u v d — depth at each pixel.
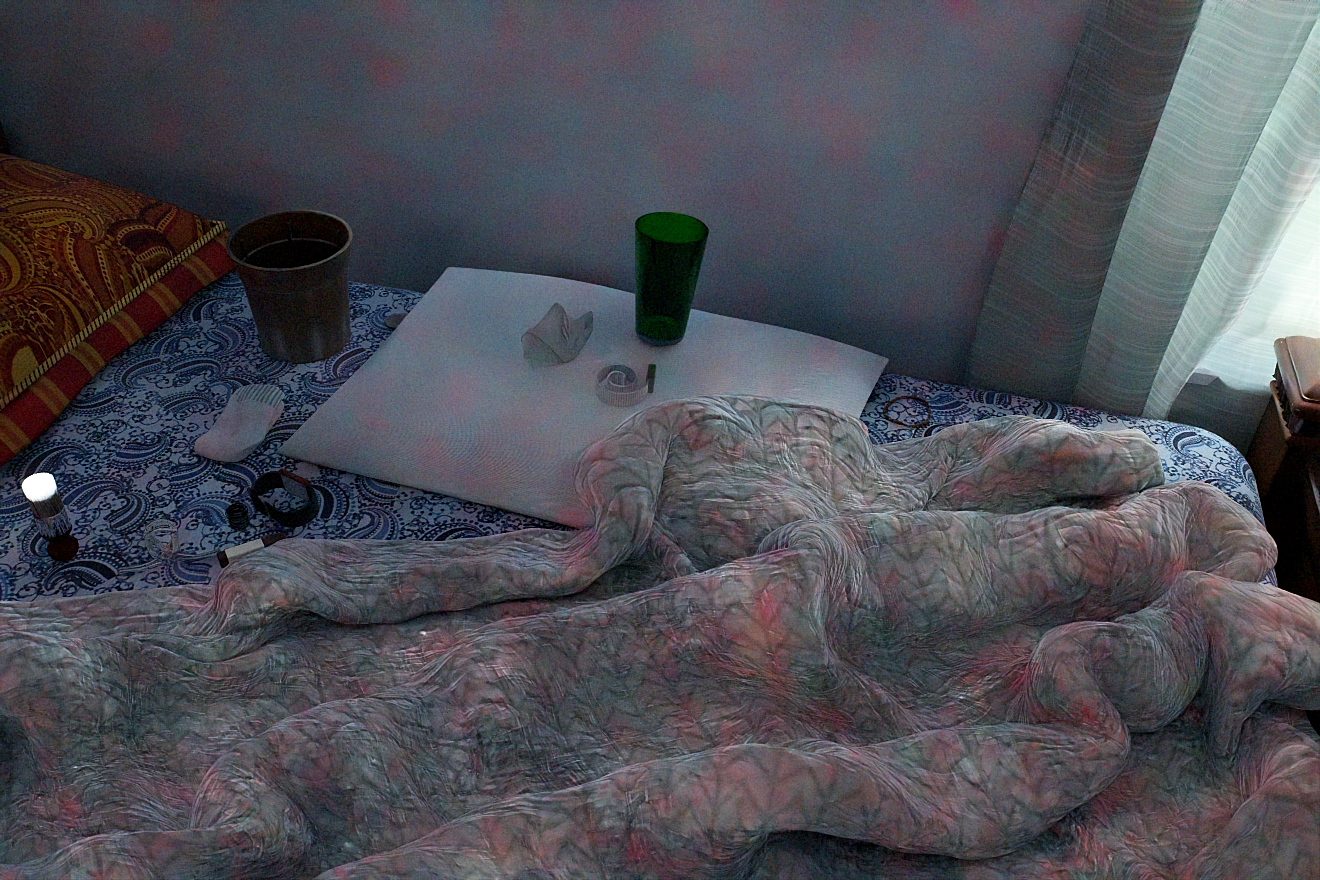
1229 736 1.082
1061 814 1.012
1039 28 1.429
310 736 1.001
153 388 1.539
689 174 1.663
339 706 1.041
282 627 1.186
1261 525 1.296
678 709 1.146
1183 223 1.438
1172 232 1.452
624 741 1.122
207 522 1.349
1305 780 1.003
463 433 1.375
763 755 0.963
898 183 1.596
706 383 1.439
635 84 1.601
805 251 1.693
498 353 1.458
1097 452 1.328
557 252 1.795
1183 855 1.042
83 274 1.537
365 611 1.188
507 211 1.772
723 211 1.685
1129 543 1.201
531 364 1.443
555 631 1.130
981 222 1.601
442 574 1.196
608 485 1.234
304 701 1.135
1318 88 1.310
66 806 1.025
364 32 1.648
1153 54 1.288
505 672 1.096
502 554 1.261
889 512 1.345
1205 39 1.352
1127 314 1.545
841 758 0.964
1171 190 1.433
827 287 1.720
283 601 1.133
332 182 1.815
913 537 1.223
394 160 1.764
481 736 1.062
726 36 1.530
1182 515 1.278
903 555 1.215
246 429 1.449
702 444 1.312
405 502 1.388
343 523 1.358
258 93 1.749
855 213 1.638
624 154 1.668
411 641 1.204
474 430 1.376
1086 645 1.050
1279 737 1.070
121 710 1.068
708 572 1.145
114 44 1.756
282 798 0.982
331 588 1.181
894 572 1.208
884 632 1.199
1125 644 1.064
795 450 1.359
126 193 1.674
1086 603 1.234
